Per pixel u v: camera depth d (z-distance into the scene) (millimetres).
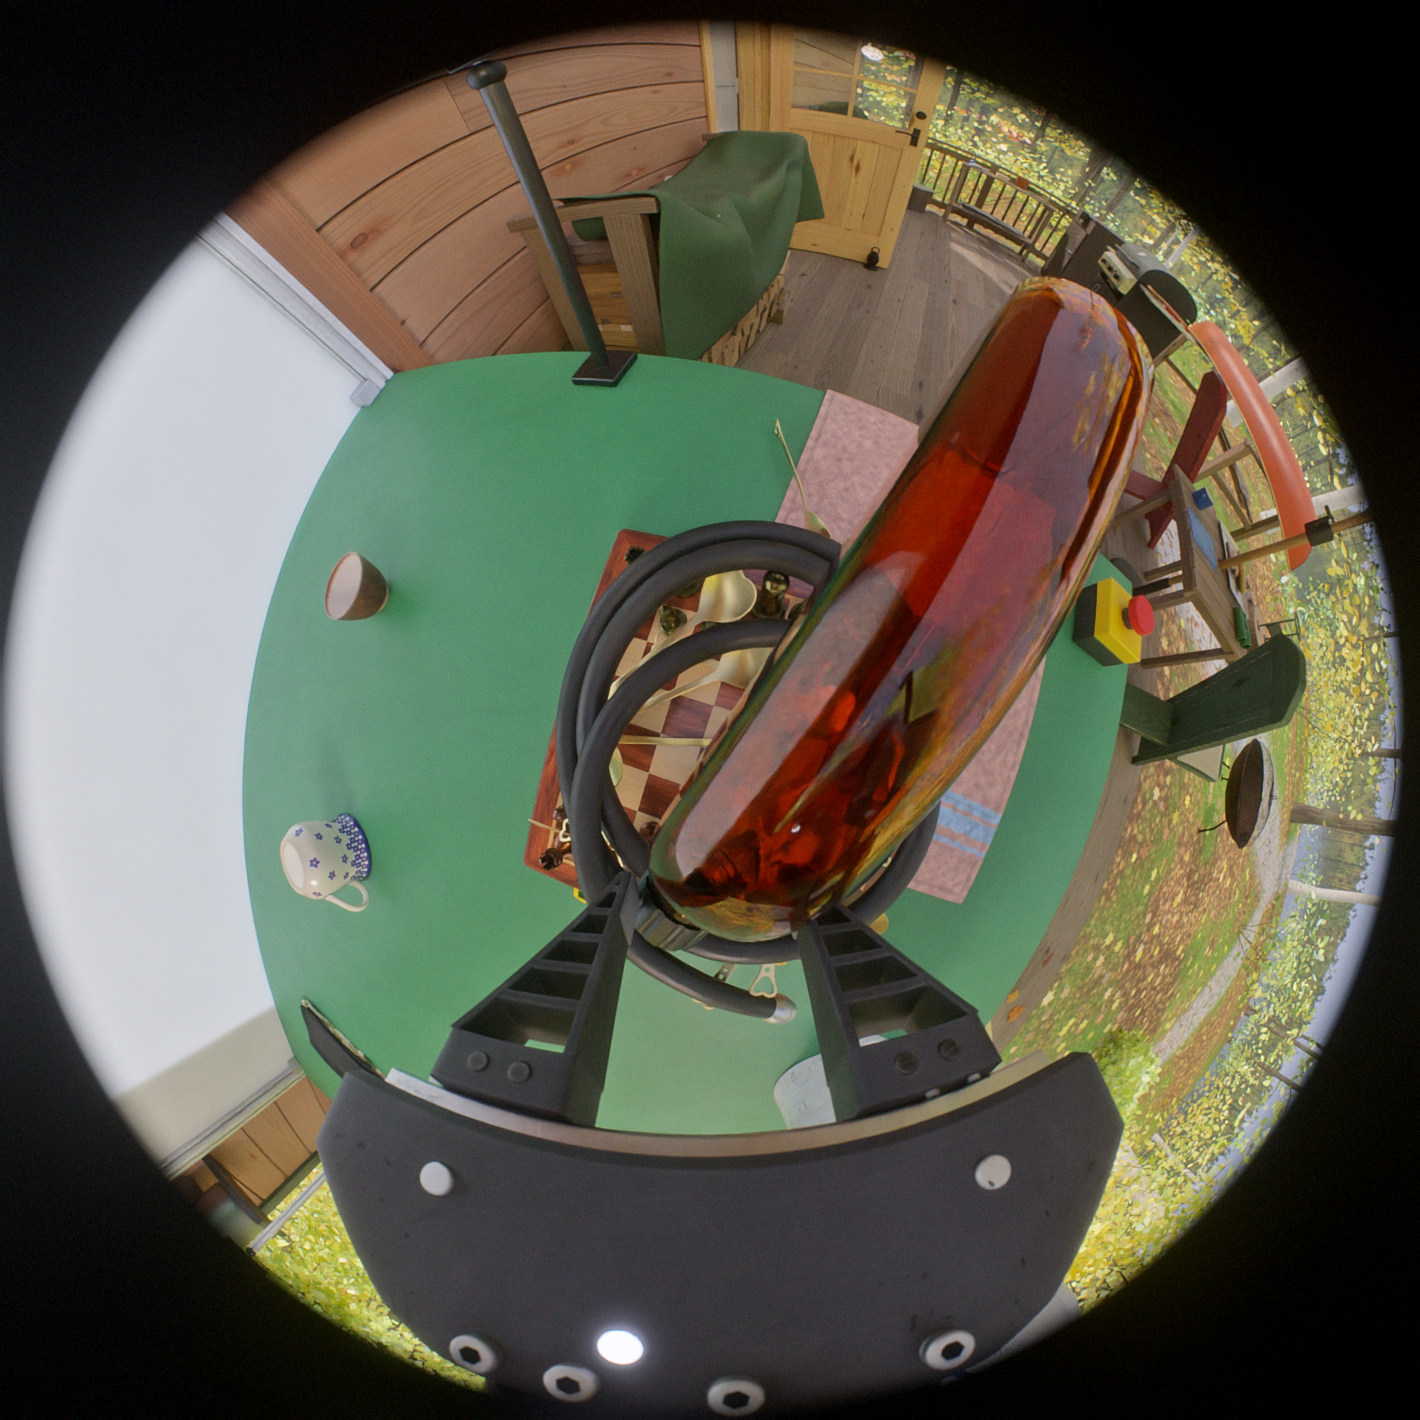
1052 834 275
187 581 182
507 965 317
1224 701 446
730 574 215
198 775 263
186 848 229
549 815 280
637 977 307
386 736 326
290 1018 379
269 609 354
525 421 313
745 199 367
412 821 324
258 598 327
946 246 1037
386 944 333
